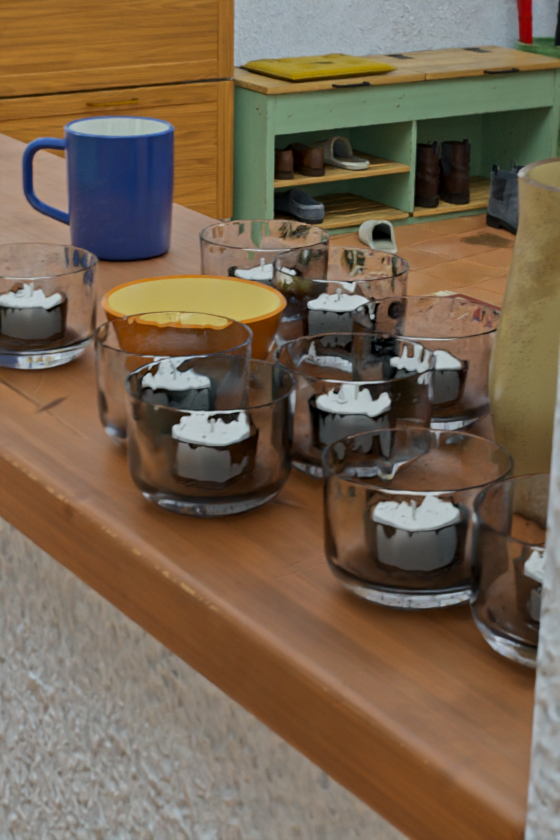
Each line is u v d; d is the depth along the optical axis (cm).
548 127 588.3
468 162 576.6
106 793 108.2
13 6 486.6
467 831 68.3
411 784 71.0
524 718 72.7
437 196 574.3
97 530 91.3
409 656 77.6
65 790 113.4
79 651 108.1
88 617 106.2
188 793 99.0
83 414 105.5
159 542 88.5
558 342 85.7
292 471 97.6
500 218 565.5
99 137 134.1
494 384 89.7
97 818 110.0
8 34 488.1
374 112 547.9
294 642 78.7
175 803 100.6
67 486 95.1
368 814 83.7
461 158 575.1
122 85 510.4
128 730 104.1
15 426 103.5
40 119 500.3
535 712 62.3
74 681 109.4
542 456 87.8
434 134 605.7
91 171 135.2
